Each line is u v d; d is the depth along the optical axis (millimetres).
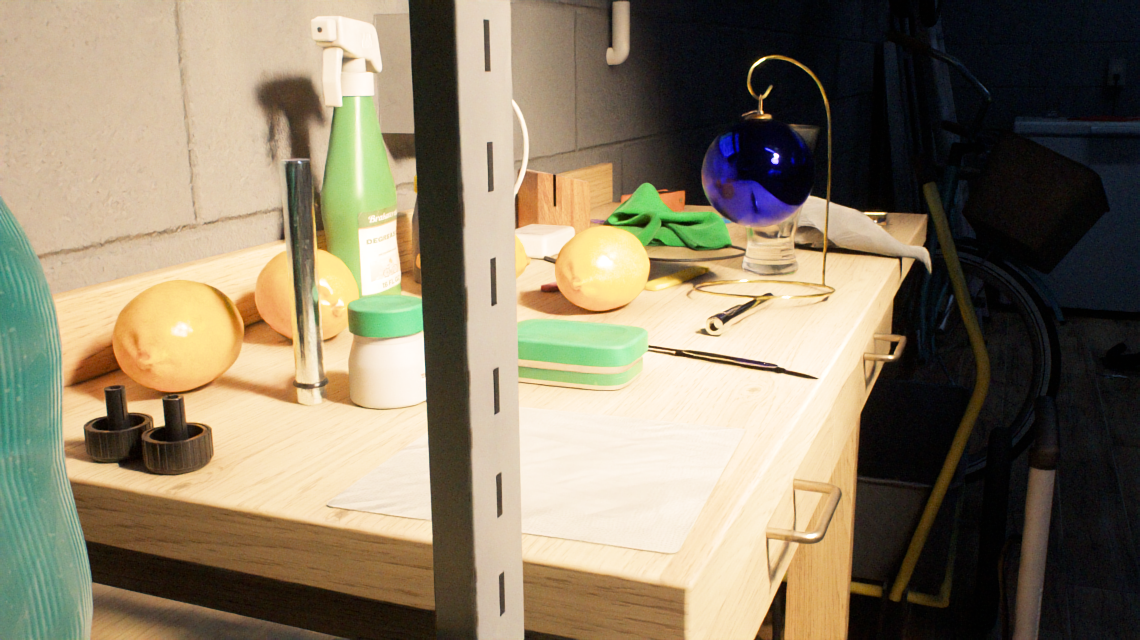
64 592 378
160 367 676
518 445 394
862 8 4195
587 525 499
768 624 2211
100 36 760
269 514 523
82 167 754
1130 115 5073
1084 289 4782
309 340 675
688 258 1193
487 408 367
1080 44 5087
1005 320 4785
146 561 605
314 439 623
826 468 999
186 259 857
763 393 700
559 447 602
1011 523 2680
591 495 534
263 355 807
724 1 2296
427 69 374
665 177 2010
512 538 395
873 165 4922
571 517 509
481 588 374
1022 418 2780
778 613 2042
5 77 692
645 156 1892
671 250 1246
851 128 4183
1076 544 2559
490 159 353
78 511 573
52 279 738
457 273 387
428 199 385
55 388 377
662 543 480
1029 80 5204
